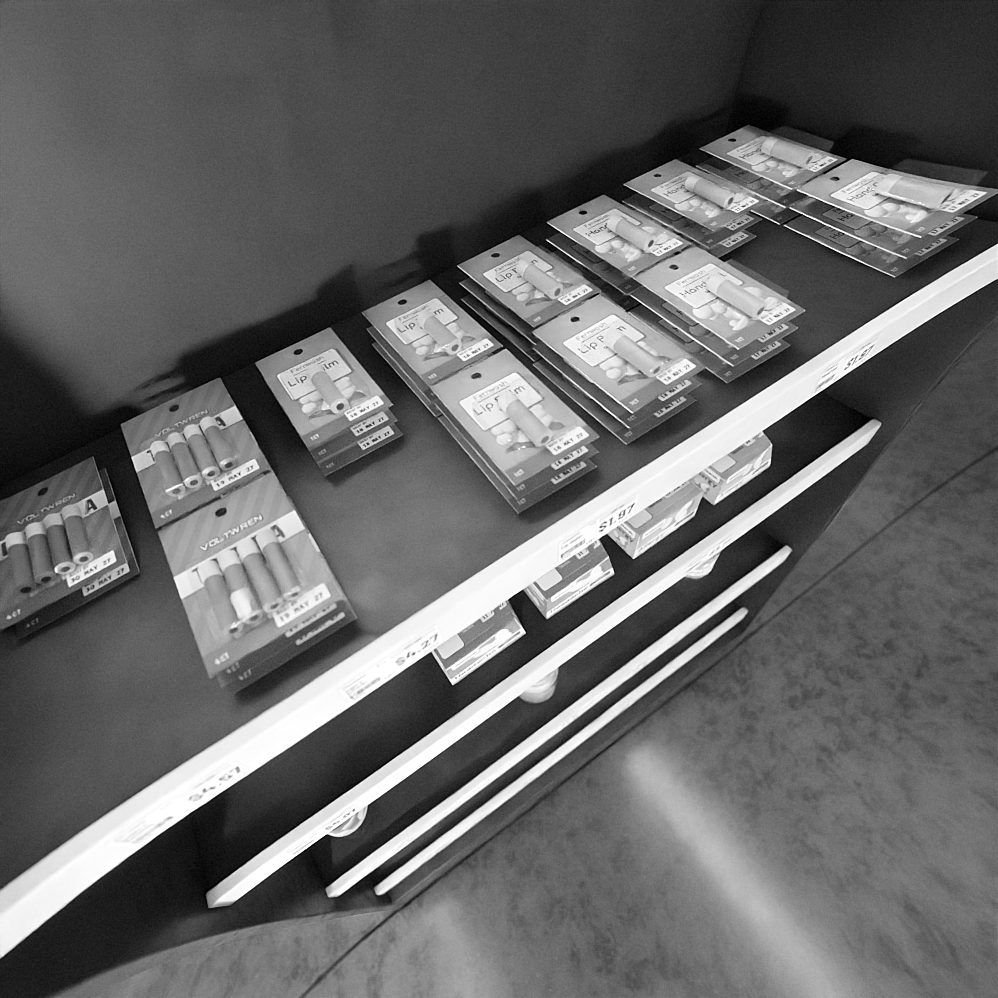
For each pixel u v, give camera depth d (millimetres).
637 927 1055
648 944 1042
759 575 943
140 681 362
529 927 1070
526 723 849
